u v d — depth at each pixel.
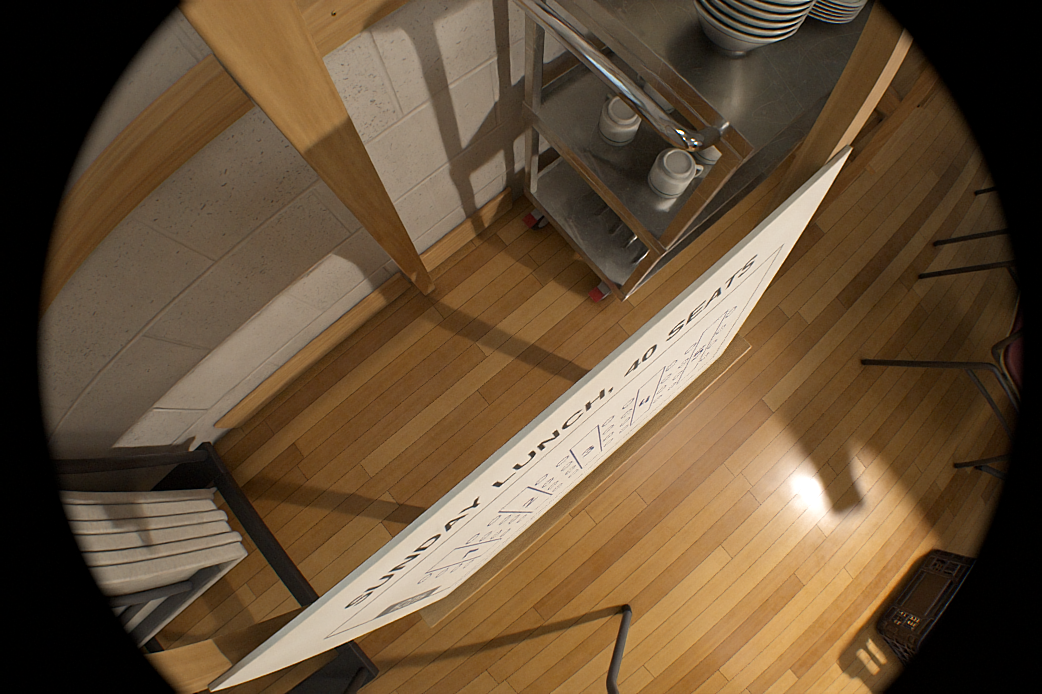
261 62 0.168
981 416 1.245
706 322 0.360
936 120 1.421
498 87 0.827
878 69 0.195
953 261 1.327
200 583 0.916
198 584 0.915
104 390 0.687
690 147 0.464
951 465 1.220
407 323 1.270
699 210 0.638
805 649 1.136
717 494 1.205
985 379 1.264
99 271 0.510
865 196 1.356
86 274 0.494
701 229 1.171
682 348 0.374
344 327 1.193
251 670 0.233
